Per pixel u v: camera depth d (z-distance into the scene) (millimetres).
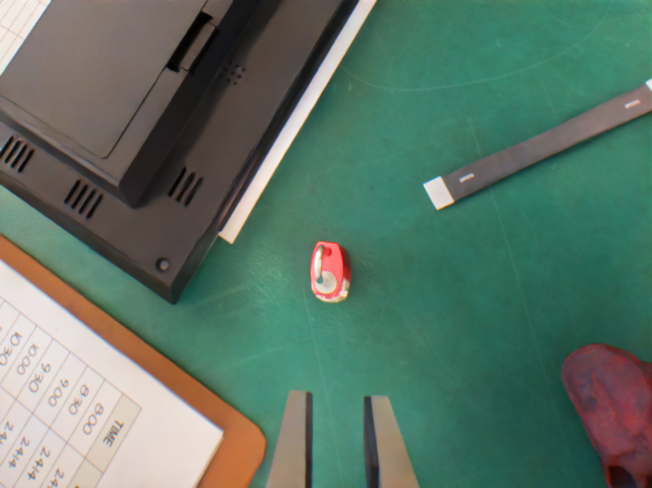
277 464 220
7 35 451
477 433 330
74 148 371
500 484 322
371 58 393
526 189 356
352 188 375
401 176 371
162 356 369
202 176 372
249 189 386
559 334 334
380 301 356
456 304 347
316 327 359
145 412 361
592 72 365
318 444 343
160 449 354
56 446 367
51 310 388
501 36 381
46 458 366
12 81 391
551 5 379
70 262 398
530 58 374
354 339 353
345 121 386
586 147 355
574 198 349
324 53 387
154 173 377
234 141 374
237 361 363
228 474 346
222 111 380
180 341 372
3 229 414
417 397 340
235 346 365
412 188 368
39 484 363
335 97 392
